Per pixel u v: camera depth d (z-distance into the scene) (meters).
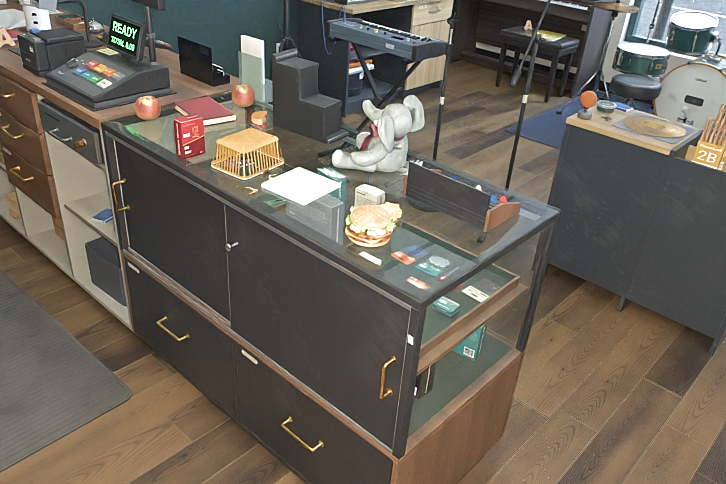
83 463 2.056
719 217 2.520
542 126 5.017
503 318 2.861
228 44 4.570
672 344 2.780
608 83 5.884
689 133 2.723
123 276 2.355
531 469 2.152
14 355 2.447
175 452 2.116
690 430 2.352
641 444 2.279
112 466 2.053
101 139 2.083
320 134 1.982
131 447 2.122
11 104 2.474
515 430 2.296
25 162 2.592
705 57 4.954
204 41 4.415
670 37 4.855
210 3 4.333
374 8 4.618
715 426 2.378
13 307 2.694
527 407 2.398
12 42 2.661
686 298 2.724
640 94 4.268
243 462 2.100
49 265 2.982
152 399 2.310
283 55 1.989
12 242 3.128
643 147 2.628
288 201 1.963
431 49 3.605
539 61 6.282
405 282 1.381
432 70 5.479
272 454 2.135
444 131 4.798
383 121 1.693
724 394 2.530
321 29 4.753
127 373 2.414
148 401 2.301
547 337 2.765
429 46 3.580
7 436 2.120
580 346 2.727
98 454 2.089
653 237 2.730
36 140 2.426
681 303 2.746
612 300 3.038
